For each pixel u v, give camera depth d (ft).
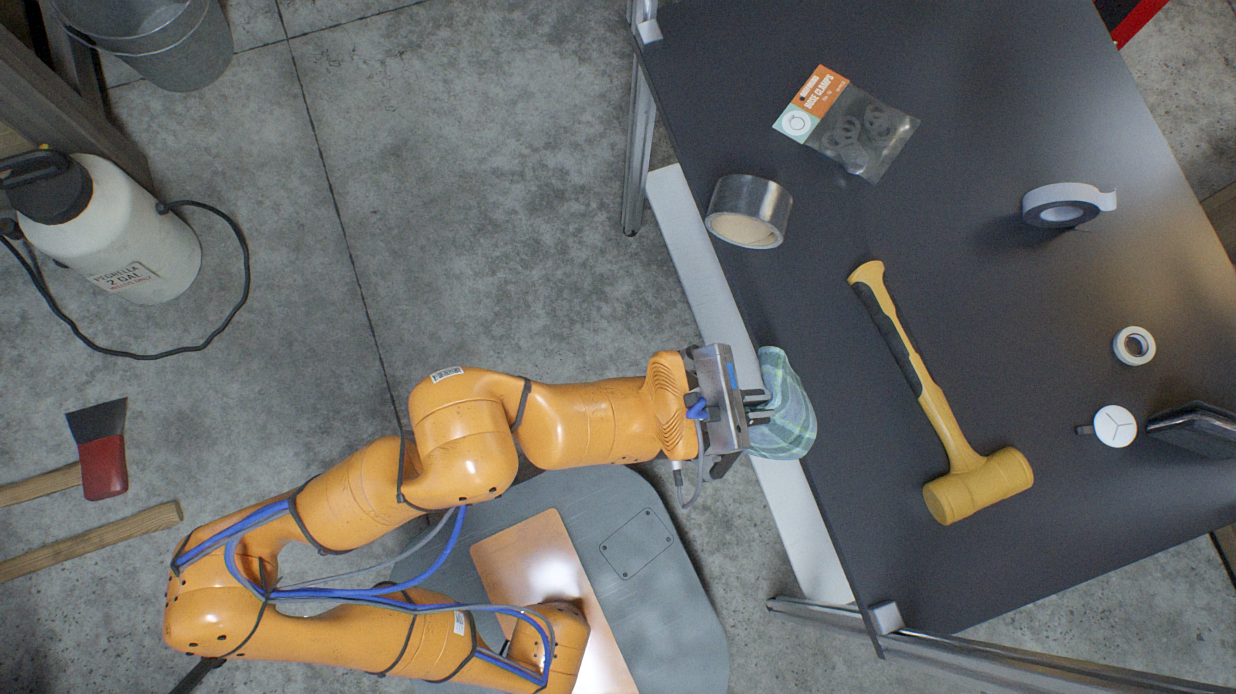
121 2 6.069
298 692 5.384
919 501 3.418
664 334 5.969
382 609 2.939
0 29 4.591
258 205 6.075
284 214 6.067
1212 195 4.664
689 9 3.866
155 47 5.589
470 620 3.224
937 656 2.721
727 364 2.462
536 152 6.235
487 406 2.205
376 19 6.425
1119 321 3.611
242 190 6.096
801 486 5.024
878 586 3.341
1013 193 3.723
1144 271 3.664
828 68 3.825
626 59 6.422
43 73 4.927
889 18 3.890
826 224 3.662
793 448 3.094
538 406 2.325
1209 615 5.675
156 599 5.476
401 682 5.417
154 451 5.678
